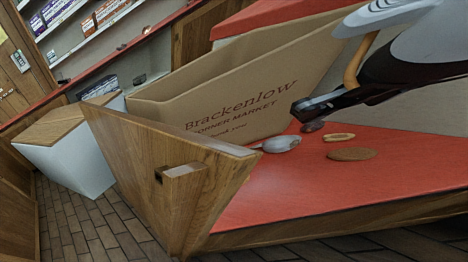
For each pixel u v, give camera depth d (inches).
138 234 35.60
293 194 11.76
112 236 38.41
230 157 5.70
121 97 33.54
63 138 32.05
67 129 32.11
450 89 9.26
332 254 20.95
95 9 44.68
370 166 10.78
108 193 49.08
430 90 9.75
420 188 9.15
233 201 13.37
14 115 68.82
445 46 4.55
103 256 36.10
